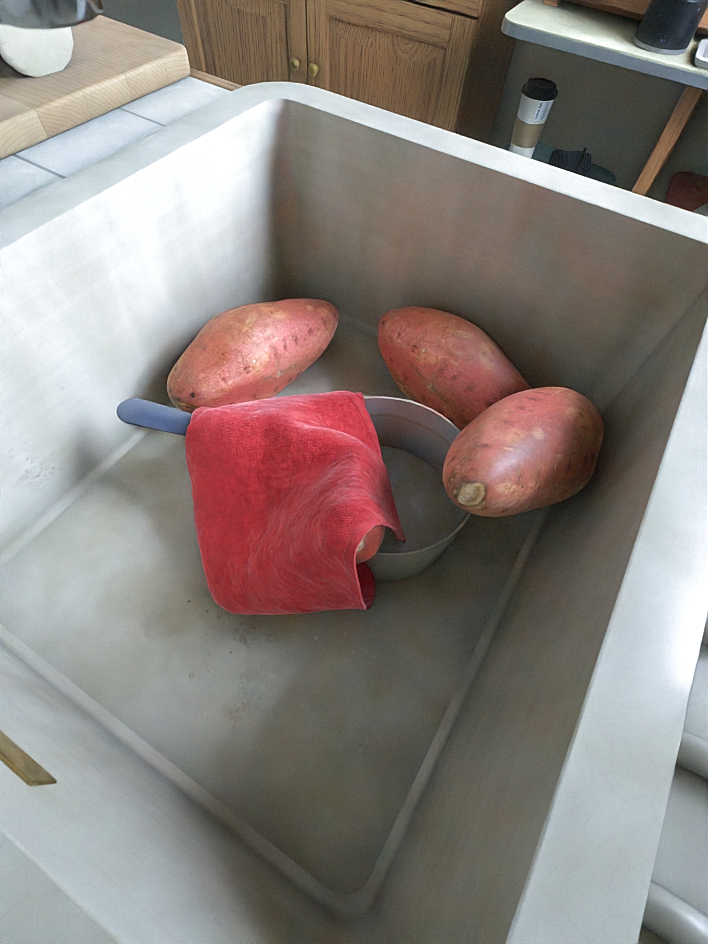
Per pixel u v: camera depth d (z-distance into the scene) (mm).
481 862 173
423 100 1303
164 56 407
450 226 402
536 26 943
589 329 401
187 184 366
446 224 403
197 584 374
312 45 1350
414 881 230
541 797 157
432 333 412
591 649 183
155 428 359
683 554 196
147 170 332
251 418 351
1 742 187
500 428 273
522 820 161
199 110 378
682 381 257
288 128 416
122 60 399
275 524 332
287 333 426
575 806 149
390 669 349
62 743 236
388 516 290
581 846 144
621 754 157
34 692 282
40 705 267
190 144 352
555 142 1520
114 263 344
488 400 411
